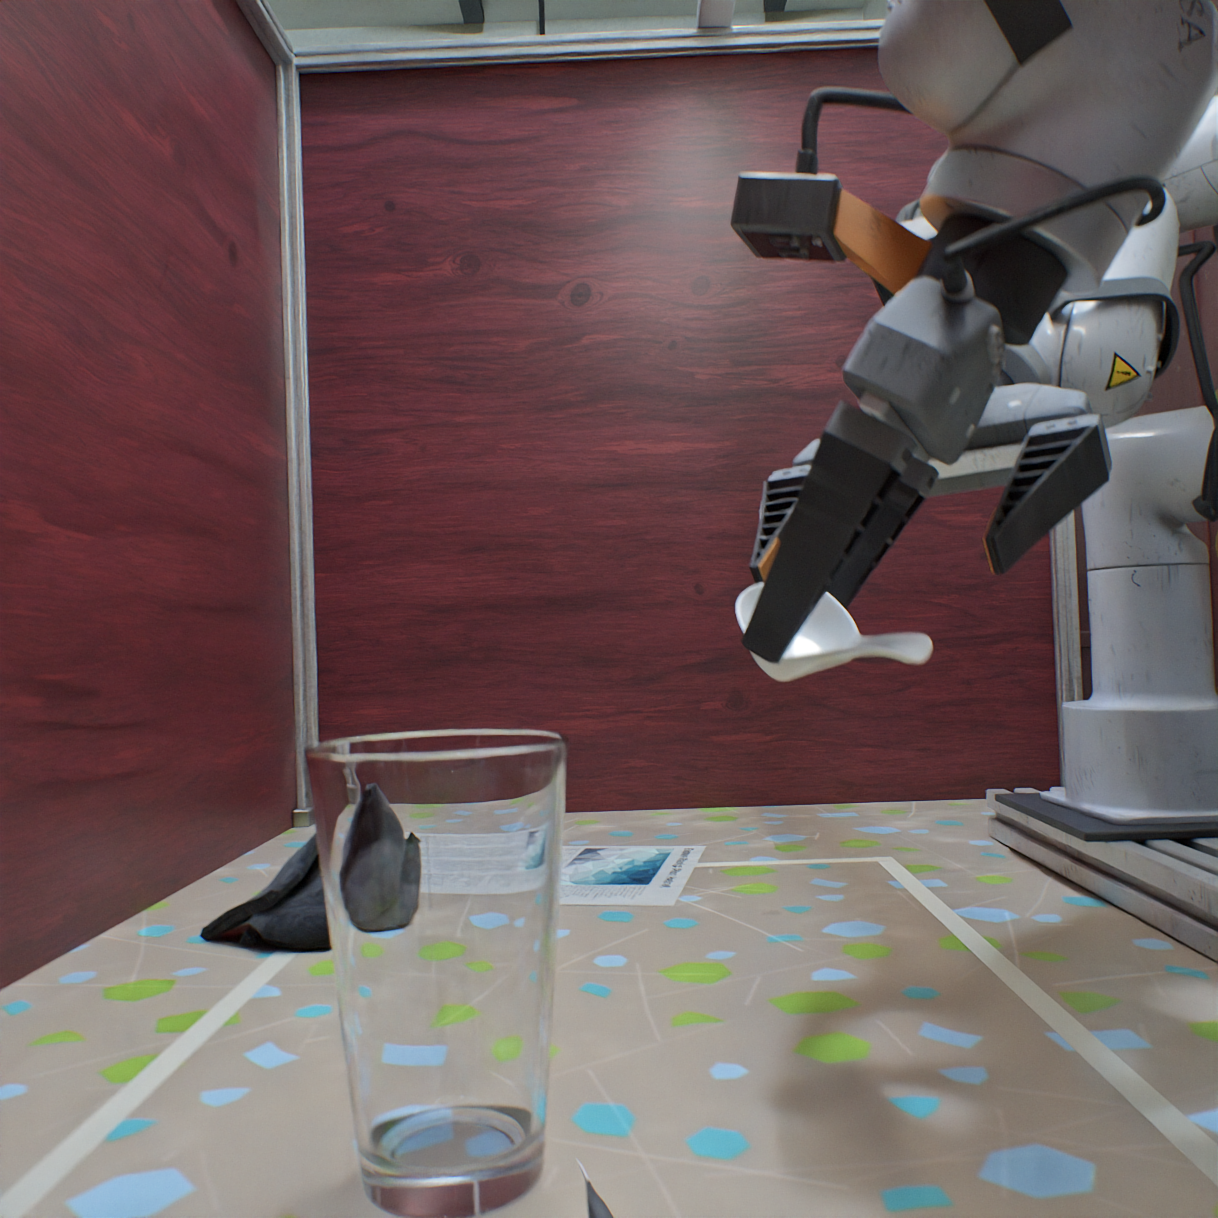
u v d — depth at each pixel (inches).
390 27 110.66
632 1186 14.44
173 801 33.27
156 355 33.21
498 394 46.30
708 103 46.43
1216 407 28.52
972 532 45.81
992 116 15.92
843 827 40.14
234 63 41.01
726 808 45.49
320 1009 21.98
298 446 45.66
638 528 46.07
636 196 46.39
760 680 45.83
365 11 107.96
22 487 25.59
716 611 45.93
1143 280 23.50
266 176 44.28
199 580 35.89
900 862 33.80
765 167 46.32
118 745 29.87
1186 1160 14.60
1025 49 15.13
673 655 45.92
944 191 16.41
